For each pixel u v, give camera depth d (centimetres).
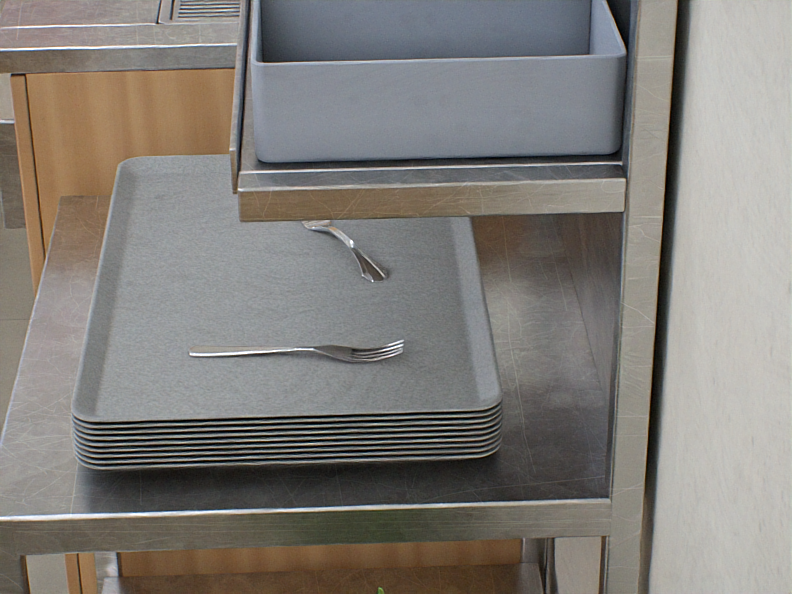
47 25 214.6
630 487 160.0
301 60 163.4
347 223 194.2
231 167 147.4
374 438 163.7
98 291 179.6
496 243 201.8
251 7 179.4
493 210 146.8
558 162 148.7
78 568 243.2
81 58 209.3
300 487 162.4
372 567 244.9
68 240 203.1
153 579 234.3
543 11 162.2
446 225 193.6
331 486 162.5
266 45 162.6
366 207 146.2
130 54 209.3
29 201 217.7
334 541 161.4
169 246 190.0
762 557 121.7
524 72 145.6
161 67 210.2
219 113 213.2
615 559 163.6
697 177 139.5
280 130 147.1
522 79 145.9
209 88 211.7
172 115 213.1
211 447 161.6
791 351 112.6
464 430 164.5
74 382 177.7
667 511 156.0
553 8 162.1
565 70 145.7
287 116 146.5
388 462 165.7
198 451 161.9
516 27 162.8
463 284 182.3
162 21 215.6
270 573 235.2
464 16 162.1
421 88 145.9
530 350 182.2
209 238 191.5
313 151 148.1
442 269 185.4
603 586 165.4
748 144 122.4
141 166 205.2
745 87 122.8
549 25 162.8
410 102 146.4
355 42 162.8
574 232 191.9
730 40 126.9
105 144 214.4
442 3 161.4
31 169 215.7
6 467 165.4
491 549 244.3
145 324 176.3
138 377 168.1
